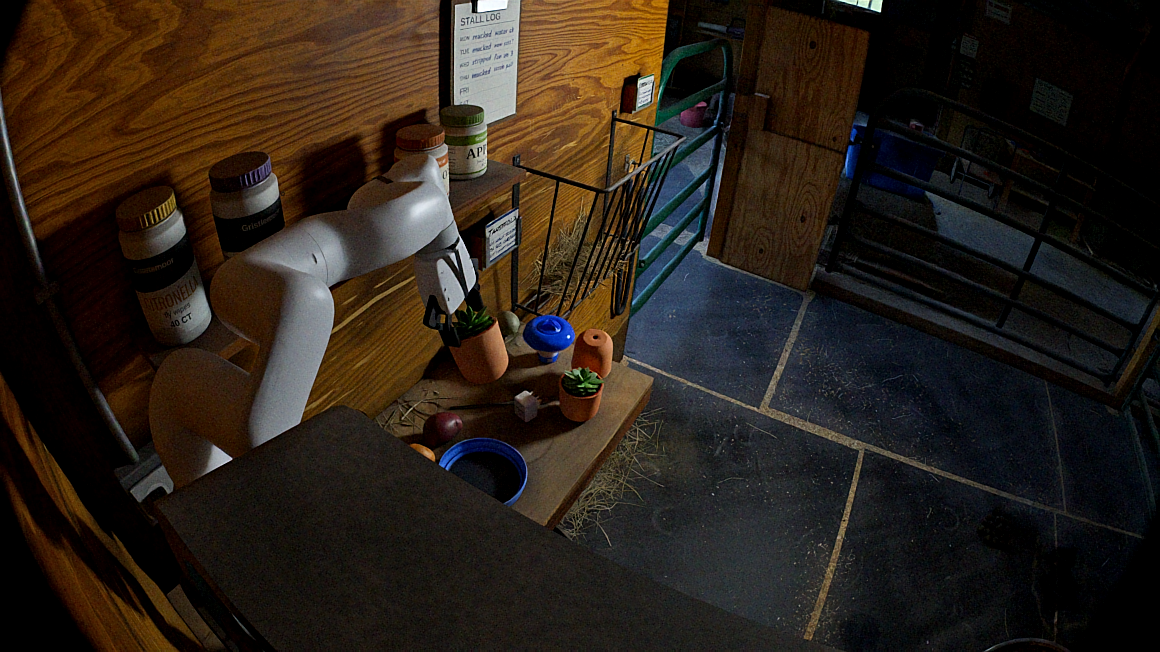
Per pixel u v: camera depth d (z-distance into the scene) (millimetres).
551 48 1327
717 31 6632
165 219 520
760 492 2069
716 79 6949
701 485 2098
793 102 2867
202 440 453
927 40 7958
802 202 3099
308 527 178
